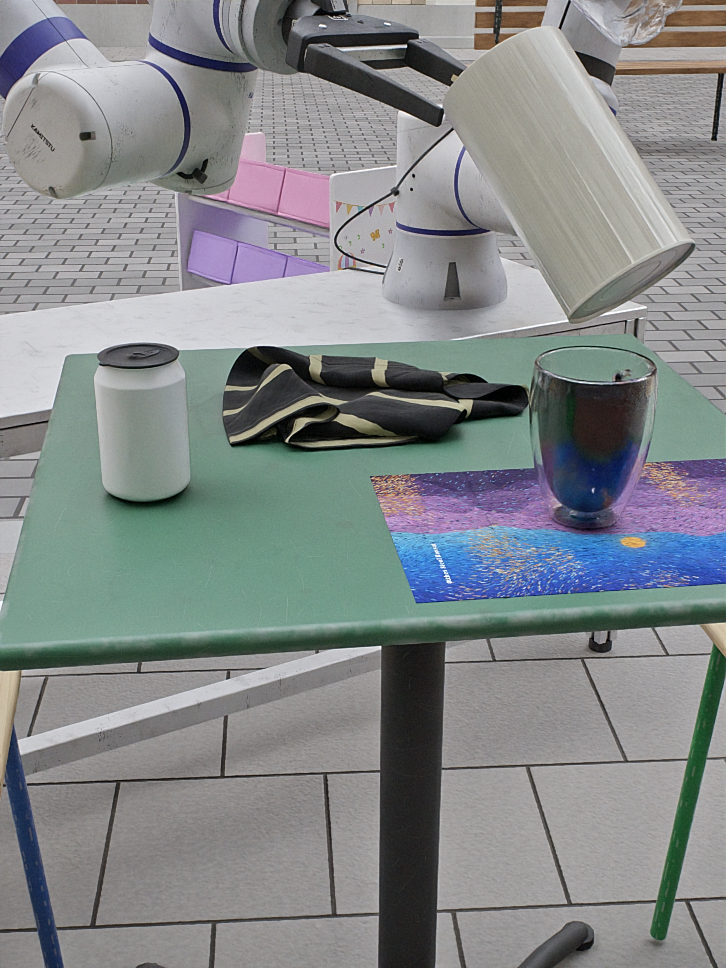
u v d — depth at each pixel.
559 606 0.810
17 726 1.996
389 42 1.028
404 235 1.973
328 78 0.962
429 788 1.105
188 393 1.186
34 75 1.007
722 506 0.953
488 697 2.078
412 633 0.792
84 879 1.672
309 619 0.793
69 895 1.644
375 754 1.931
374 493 0.974
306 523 0.923
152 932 1.583
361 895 1.646
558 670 2.156
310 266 2.923
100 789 1.849
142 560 0.867
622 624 0.811
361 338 1.820
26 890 1.652
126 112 1.028
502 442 1.074
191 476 1.003
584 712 2.039
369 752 1.936
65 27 1.053
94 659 0.768
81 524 0.920
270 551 0.881
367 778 1.876
